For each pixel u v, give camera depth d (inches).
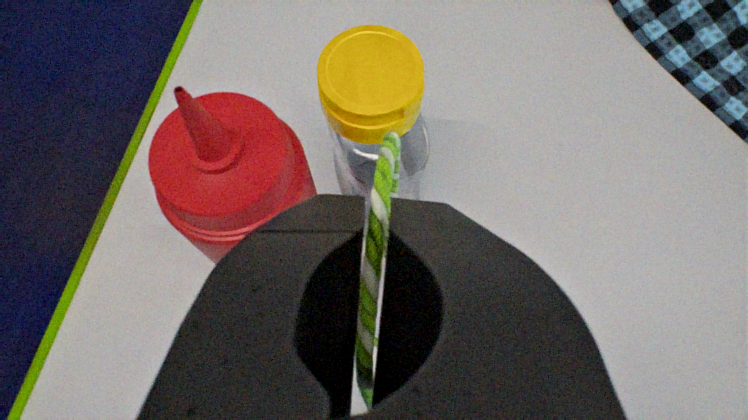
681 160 14.49
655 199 14.11
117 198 14.26
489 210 14.05
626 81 15.37
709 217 13.92
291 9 16.36
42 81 15.40
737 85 15.15
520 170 14.43
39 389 12.60
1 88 15.34
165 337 12.99
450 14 16.24
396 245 4.70
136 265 13.62
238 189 6.97
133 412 12.40
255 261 3.99
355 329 5.32
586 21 16.11
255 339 3.25
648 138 14.73
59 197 14.15
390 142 6.76
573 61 15.62
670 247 13.65
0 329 12.97
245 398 2.88
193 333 3.26
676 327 12.96
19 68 15.57
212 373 3.01
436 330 3.92
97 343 12.95
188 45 15.94
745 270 13.43
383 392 5.46
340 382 5.30
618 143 14.69
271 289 3.68
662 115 14.98
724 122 14.81
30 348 12.81
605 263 13.53
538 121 14.95
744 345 12.80
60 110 15.07
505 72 15.51
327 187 14.31
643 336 12.89
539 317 3.63
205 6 16.43
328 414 2.85
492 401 2.99
